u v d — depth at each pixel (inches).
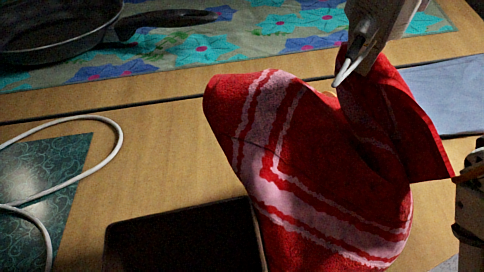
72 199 22.20
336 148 16.07
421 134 15.31
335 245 16.74
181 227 16.82
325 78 28.20
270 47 31.05
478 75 26.57
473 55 28.55
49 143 25.47
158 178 22.84
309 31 32.20
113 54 32.08
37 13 36.13
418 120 15.27
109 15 35.28
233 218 17.04
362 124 16.11
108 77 29.96
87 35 31.06
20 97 29.15
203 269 17.76
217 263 17.75
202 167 23.15
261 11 35.02
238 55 30.63
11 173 23.92
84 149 24.85
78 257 19.73
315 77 28.19
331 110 18.61
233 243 17.49
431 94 25.63
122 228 16.44
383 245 16.93
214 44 31.95
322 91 27.01
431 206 20.18
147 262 17.20
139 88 28.80
